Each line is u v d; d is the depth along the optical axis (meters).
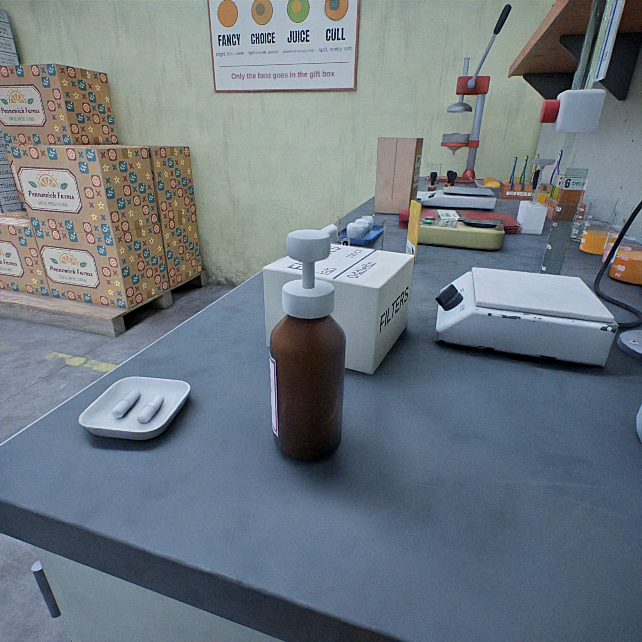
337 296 0.350
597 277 0.583
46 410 1.735
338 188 2.638
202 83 2.640
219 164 2.823
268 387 0.345
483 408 0.323
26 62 2.970
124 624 0.297
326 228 0.254
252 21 2.396
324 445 0.260
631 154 0.969
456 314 0.405
